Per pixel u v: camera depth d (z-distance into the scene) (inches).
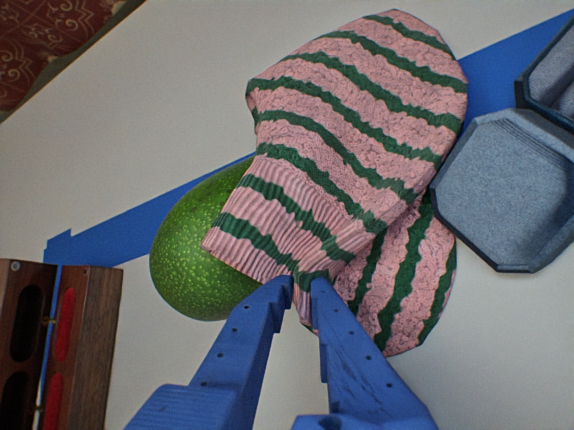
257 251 5.38
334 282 6.55
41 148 14.49
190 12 11.13
